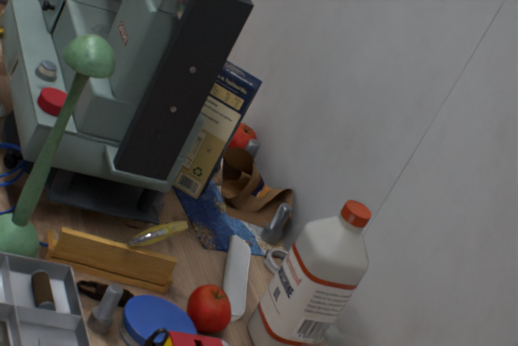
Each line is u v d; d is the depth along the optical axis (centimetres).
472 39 153.7
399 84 166.7
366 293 163.2
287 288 154.1
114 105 151.8
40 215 161.0
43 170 144.6
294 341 156.2
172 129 150.0
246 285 168.5
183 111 148.8
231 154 187.4
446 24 159.5
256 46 208.5
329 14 188.2
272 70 201.3
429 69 161.0
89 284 152.4
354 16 181.3
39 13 176.2
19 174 162.7
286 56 197.9
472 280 143.7
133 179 159.8
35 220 159.4
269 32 205.2
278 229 181.7
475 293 142.6
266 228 181.8
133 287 157.5
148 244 154.1
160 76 144.7
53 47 169.2
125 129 154.6
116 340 146.6
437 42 160.6
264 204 186.8
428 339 148.8
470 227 146.2
